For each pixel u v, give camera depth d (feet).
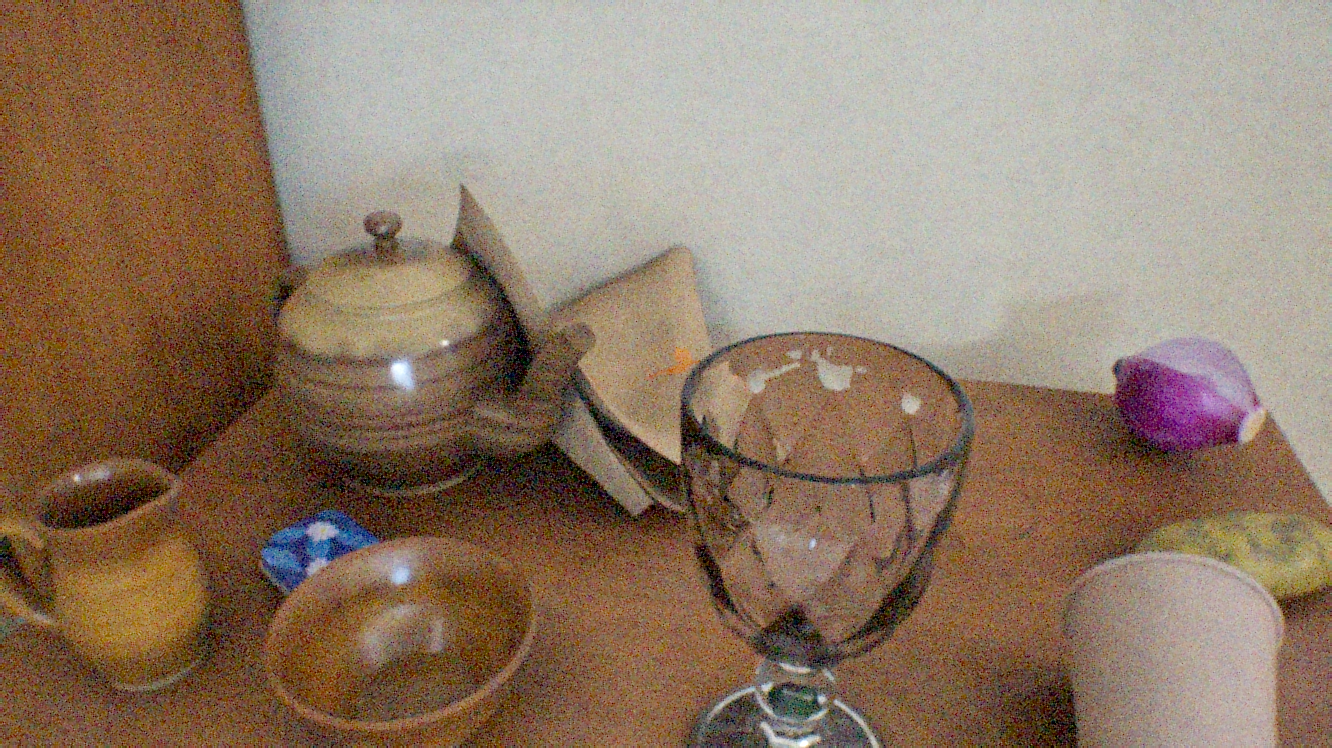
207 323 2.122
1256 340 2.085
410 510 1.613
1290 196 1.923
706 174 2.153
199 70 2.001
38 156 1.611
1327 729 1.208
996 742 1.201
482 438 1.550
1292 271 1.996
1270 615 1.113
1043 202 2.034
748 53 2.005
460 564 1.281
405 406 1.487
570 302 2.383
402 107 2.217
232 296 2.203
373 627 1.271
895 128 2.021
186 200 2.008
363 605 1.266
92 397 1.798
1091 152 1.964
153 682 1.262
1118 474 1.711
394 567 1.281
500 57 2.114
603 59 2.072
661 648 1.343
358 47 2.166
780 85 2.025
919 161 2.045
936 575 1.477
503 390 1.559
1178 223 1.997
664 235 2.246
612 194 2.221
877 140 2.041
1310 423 2.152
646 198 2.210
